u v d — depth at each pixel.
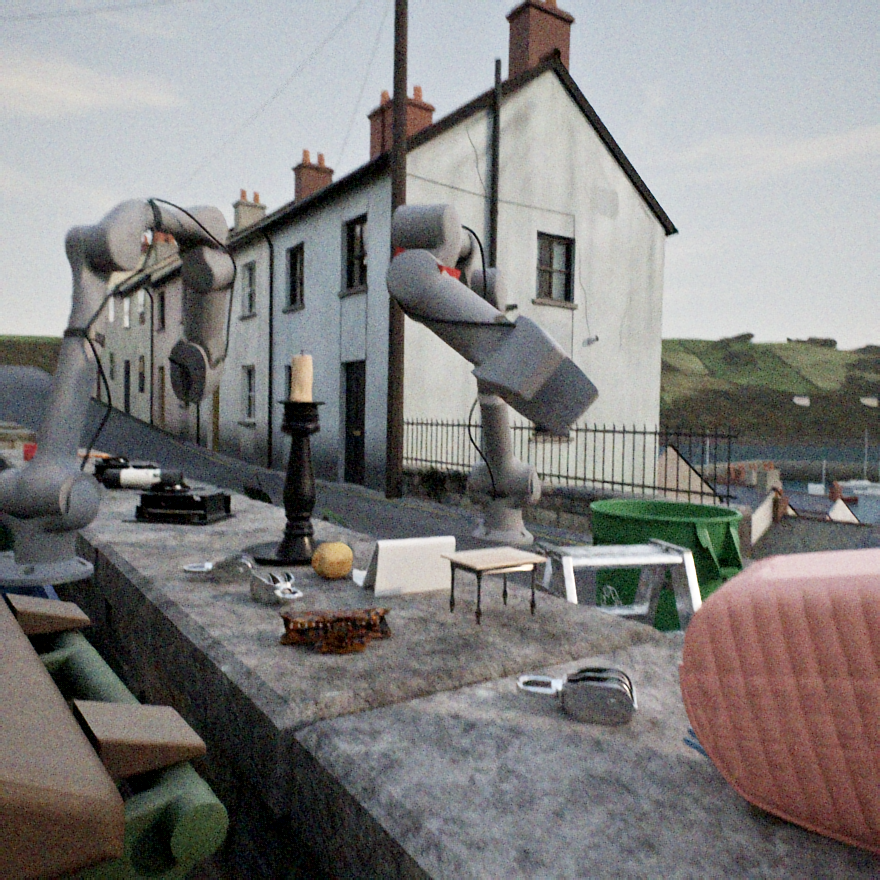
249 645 0.667
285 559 0.998
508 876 0.344
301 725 0.522
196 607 0.792
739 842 0.377
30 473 0.906
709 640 0.392
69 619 0.613
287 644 0.672
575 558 2.100
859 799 0.365
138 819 0.351
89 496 0.911
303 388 1.058
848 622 0.351
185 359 1.270
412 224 0.832
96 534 1.240
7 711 0.344
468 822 0.386
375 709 0.527
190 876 0.742
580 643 0.691
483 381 0.732
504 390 0.706
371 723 0.503
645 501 3.408
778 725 0.376
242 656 0.636
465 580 0.944
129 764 0.370
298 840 0.526
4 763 0.287
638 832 0.382
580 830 0.382
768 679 0.376
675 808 0.406
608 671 0.541
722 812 0.404
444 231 0.822
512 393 0.697
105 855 0.301
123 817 0.311
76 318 0.963
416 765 0.445
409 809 0.397
